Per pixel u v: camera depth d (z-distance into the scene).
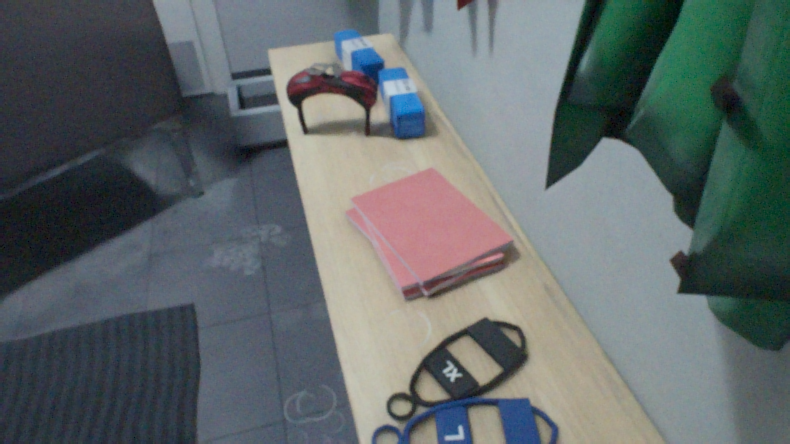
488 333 0.783
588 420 0.693
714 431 0.589
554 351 0.770
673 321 0.619
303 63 1.462
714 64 0.272
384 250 0.888
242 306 1.432
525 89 0.859
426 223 0.920
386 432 0.687
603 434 0.679
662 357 0.651
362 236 0.955
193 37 2.124
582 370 0.746
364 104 1.118
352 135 1.195
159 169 1.896
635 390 0.720
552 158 0.418
